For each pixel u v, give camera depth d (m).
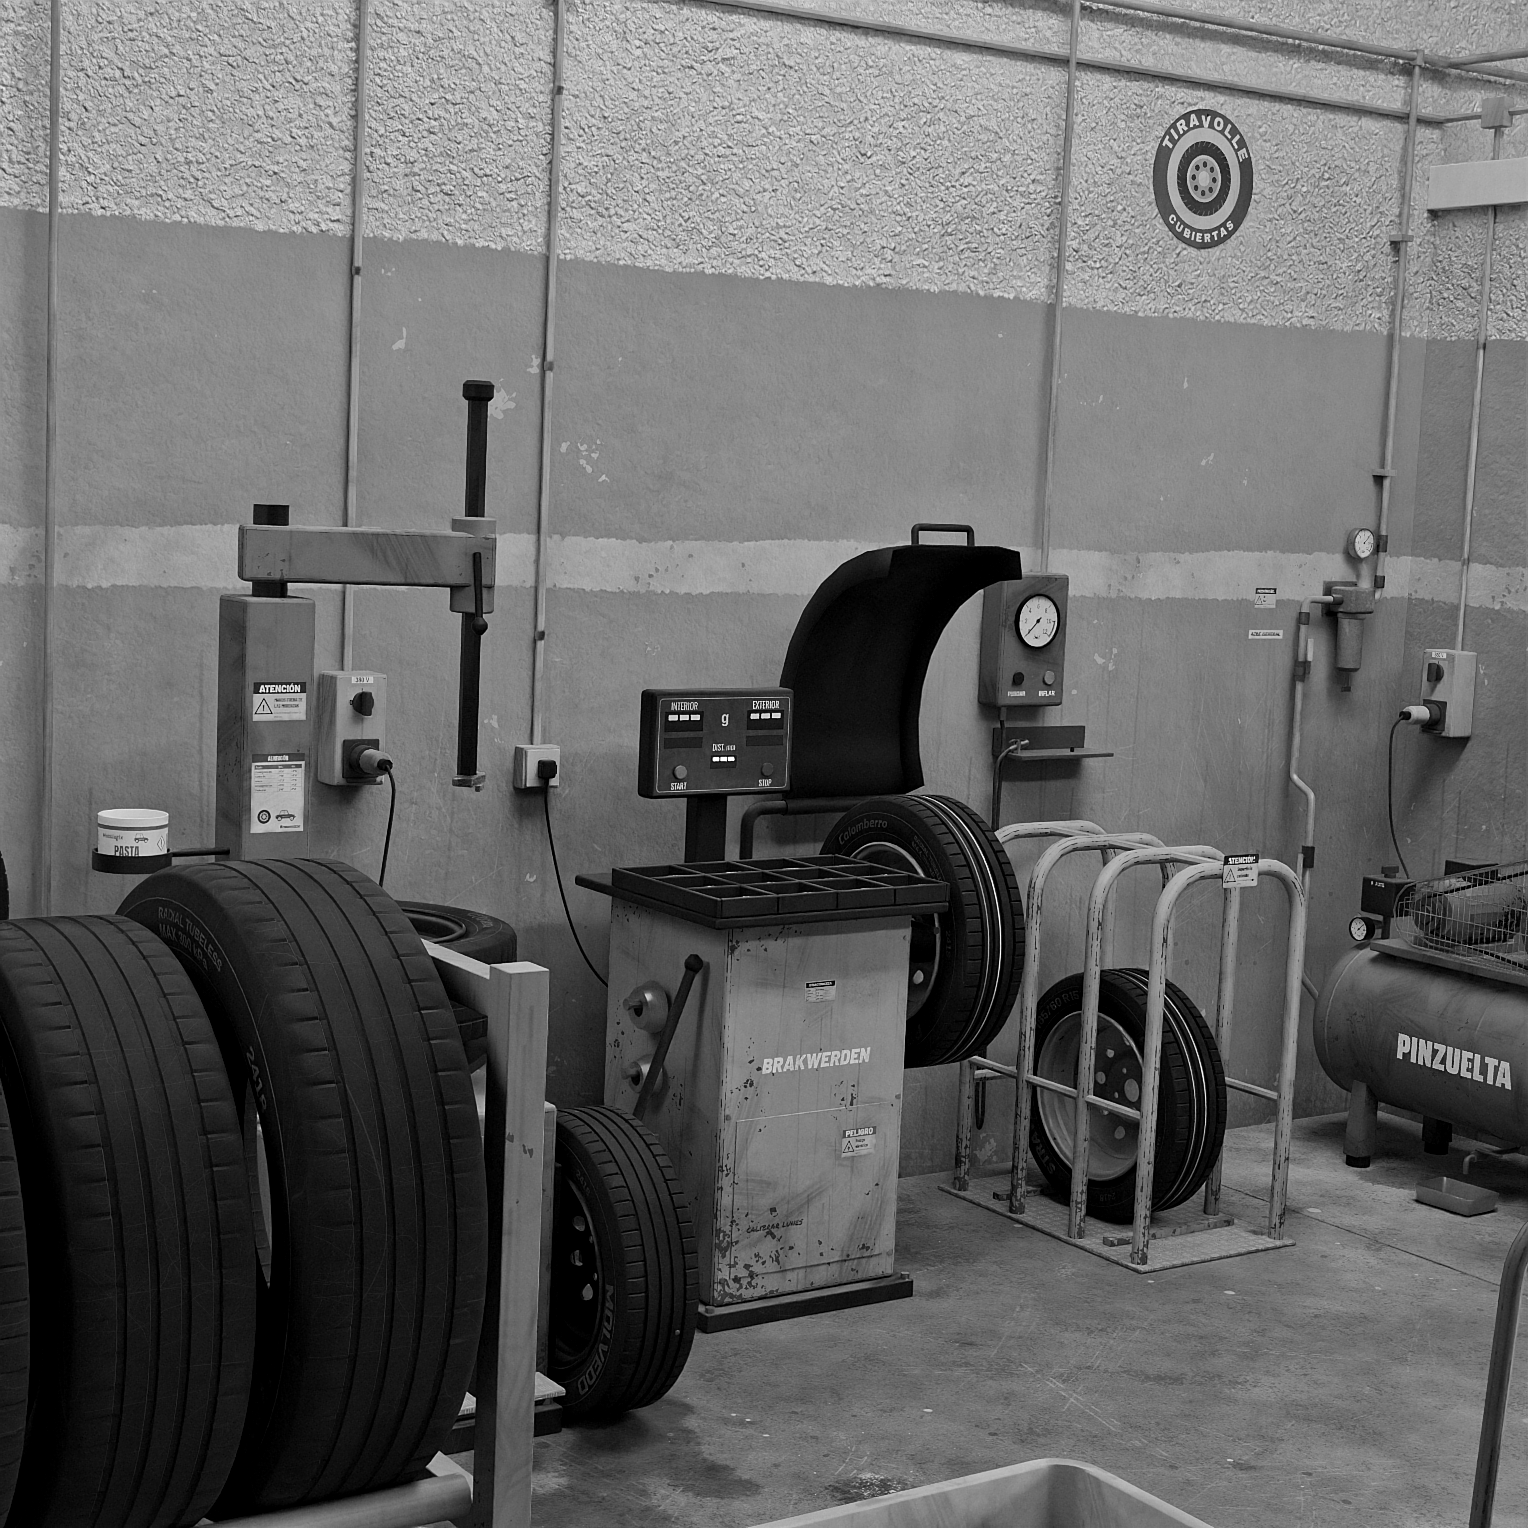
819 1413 4.854
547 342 5.629
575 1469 4.533
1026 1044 6.140
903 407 6.216
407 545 4.985
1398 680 7.319
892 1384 5.027
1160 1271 5.828
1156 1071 5.777
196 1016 2.154
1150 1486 4.570
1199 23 6.596
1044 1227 6.091
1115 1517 3.112
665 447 5.851
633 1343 4.549
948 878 5.532
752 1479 4.523
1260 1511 4.480
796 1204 5.393
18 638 5.066
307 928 2.230
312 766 5.455
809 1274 5.439
